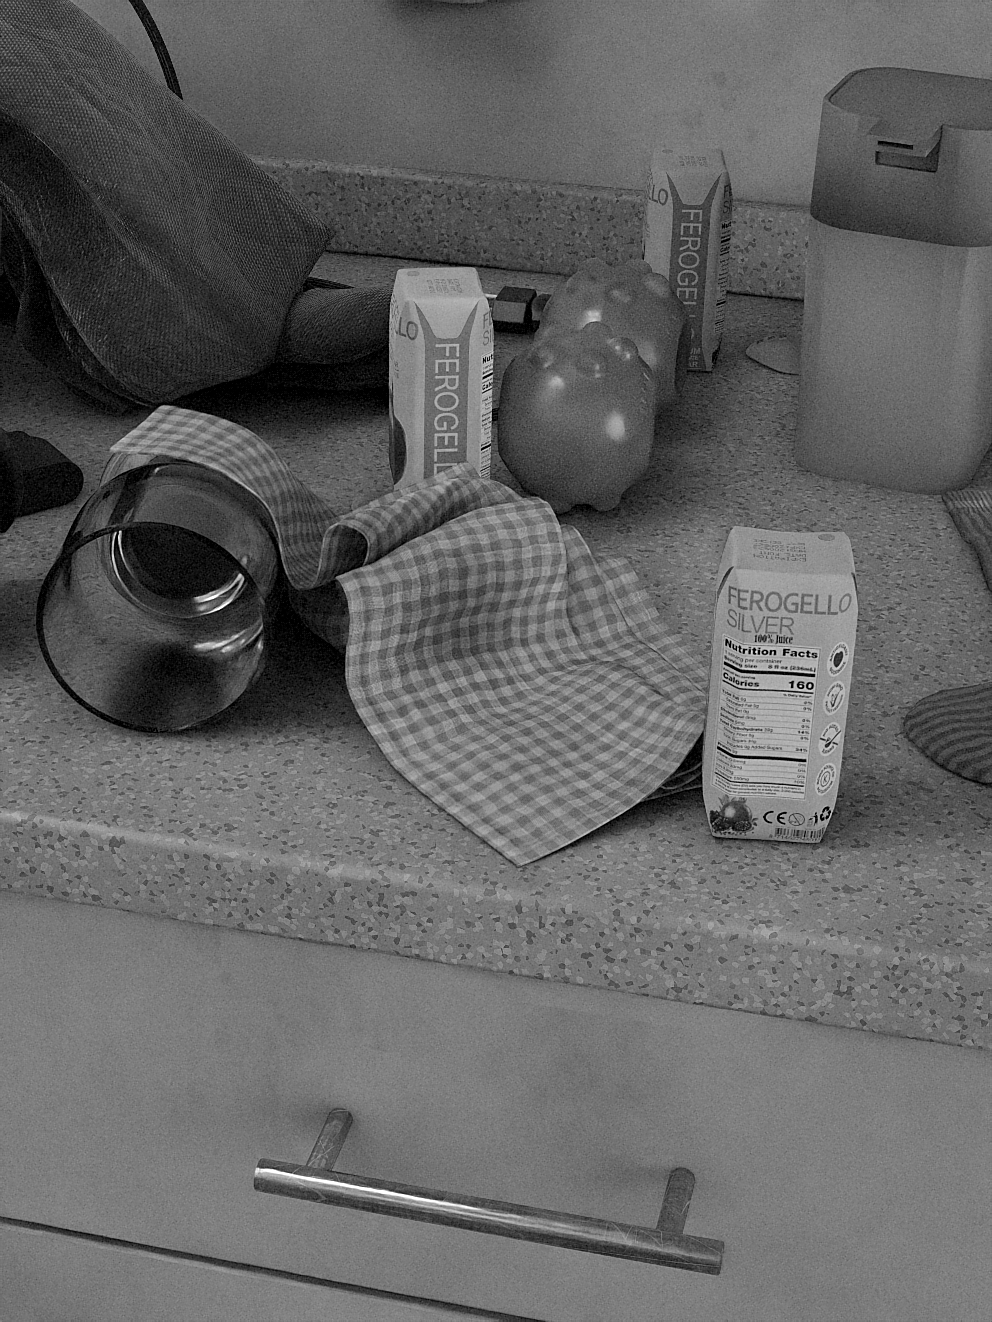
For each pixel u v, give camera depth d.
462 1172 0.862
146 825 0.806
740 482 1.066
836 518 1.035
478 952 0.791
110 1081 0.881
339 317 1.084
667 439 1.106
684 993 0.779
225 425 0.912
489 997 0.819
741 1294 0.859
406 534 0.887
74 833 0.807
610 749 0.843
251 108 1.313
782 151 1.255
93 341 1.068
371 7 1.269
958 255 1.001
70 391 1.116
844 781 0.843
